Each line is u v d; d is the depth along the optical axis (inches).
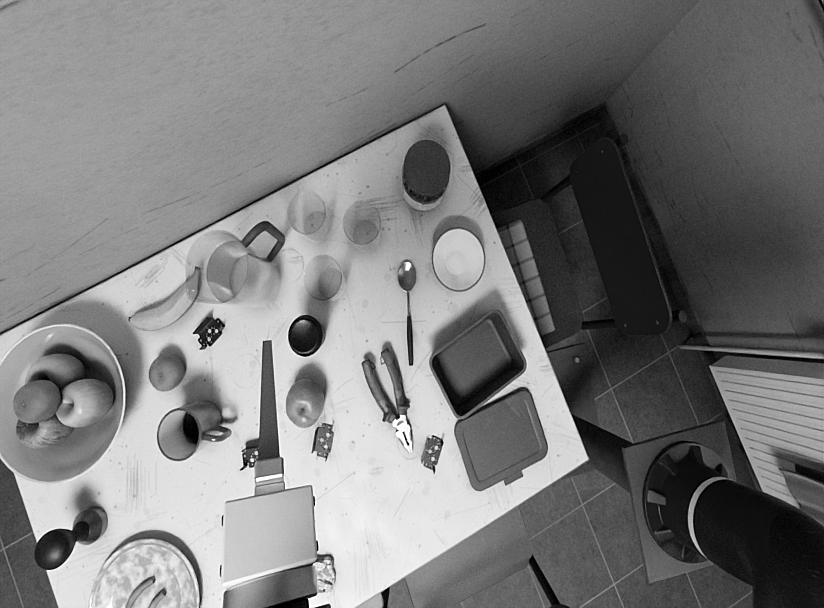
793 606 18.27
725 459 31.94
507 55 32.73
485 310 32.97
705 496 27.40
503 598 59.19
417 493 31.46
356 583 30.62
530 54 34.72
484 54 30.68
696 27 45.55
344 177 33.09
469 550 42.29
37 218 21.74
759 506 23.31
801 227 42.75
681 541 29.73
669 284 64.80
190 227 31.48
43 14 13.23
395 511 31.24
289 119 25.48
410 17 22.60
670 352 63.90
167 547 29.32
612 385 62.85
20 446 27.84
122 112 18.33
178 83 18.48
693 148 51.74
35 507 29.58
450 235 31.91
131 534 29.86
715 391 63.80
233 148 25.16
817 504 44.82
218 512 30.38
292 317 31.92
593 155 34.99
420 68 27.93
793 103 39.24
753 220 47.57
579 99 55.26
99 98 17.08
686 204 56.16
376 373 32.00
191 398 30.92
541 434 31.99
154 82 17.77
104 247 27.68
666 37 49.56
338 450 31.34
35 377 26.97
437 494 31.56
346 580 30.59
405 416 31.30
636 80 56.47
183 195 26.96
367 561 30.81
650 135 57.76
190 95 19.49
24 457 27.64
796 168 41.11
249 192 31.37
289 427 31.23
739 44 41.91
